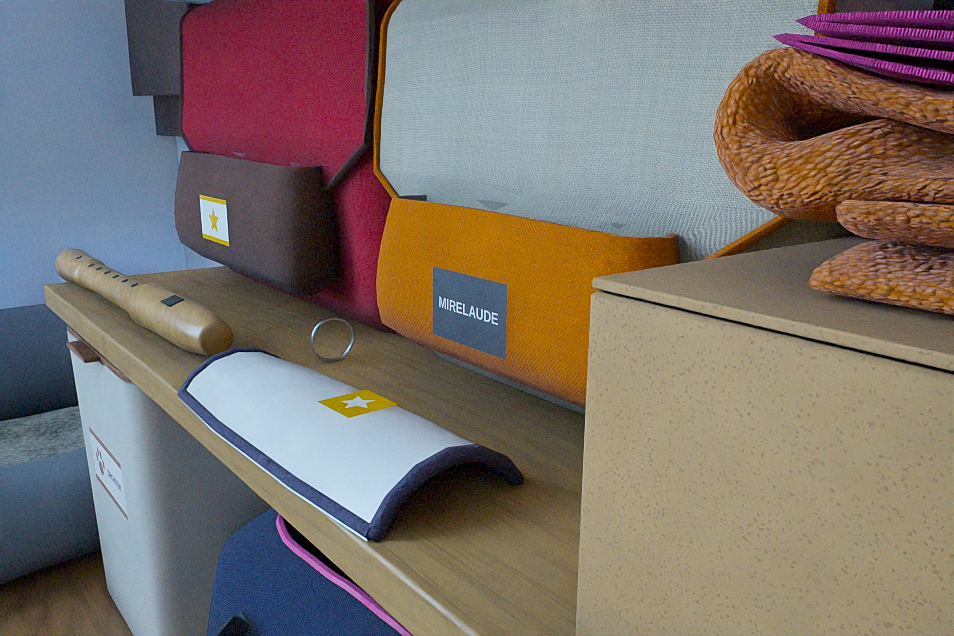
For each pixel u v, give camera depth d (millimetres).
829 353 157
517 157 385
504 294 347
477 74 404
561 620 243
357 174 521
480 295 360
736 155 197
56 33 1148
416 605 260
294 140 572
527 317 342
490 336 358
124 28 1200
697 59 304
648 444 198
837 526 162
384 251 427
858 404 154
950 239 166
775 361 167
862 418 154
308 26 543
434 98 432
